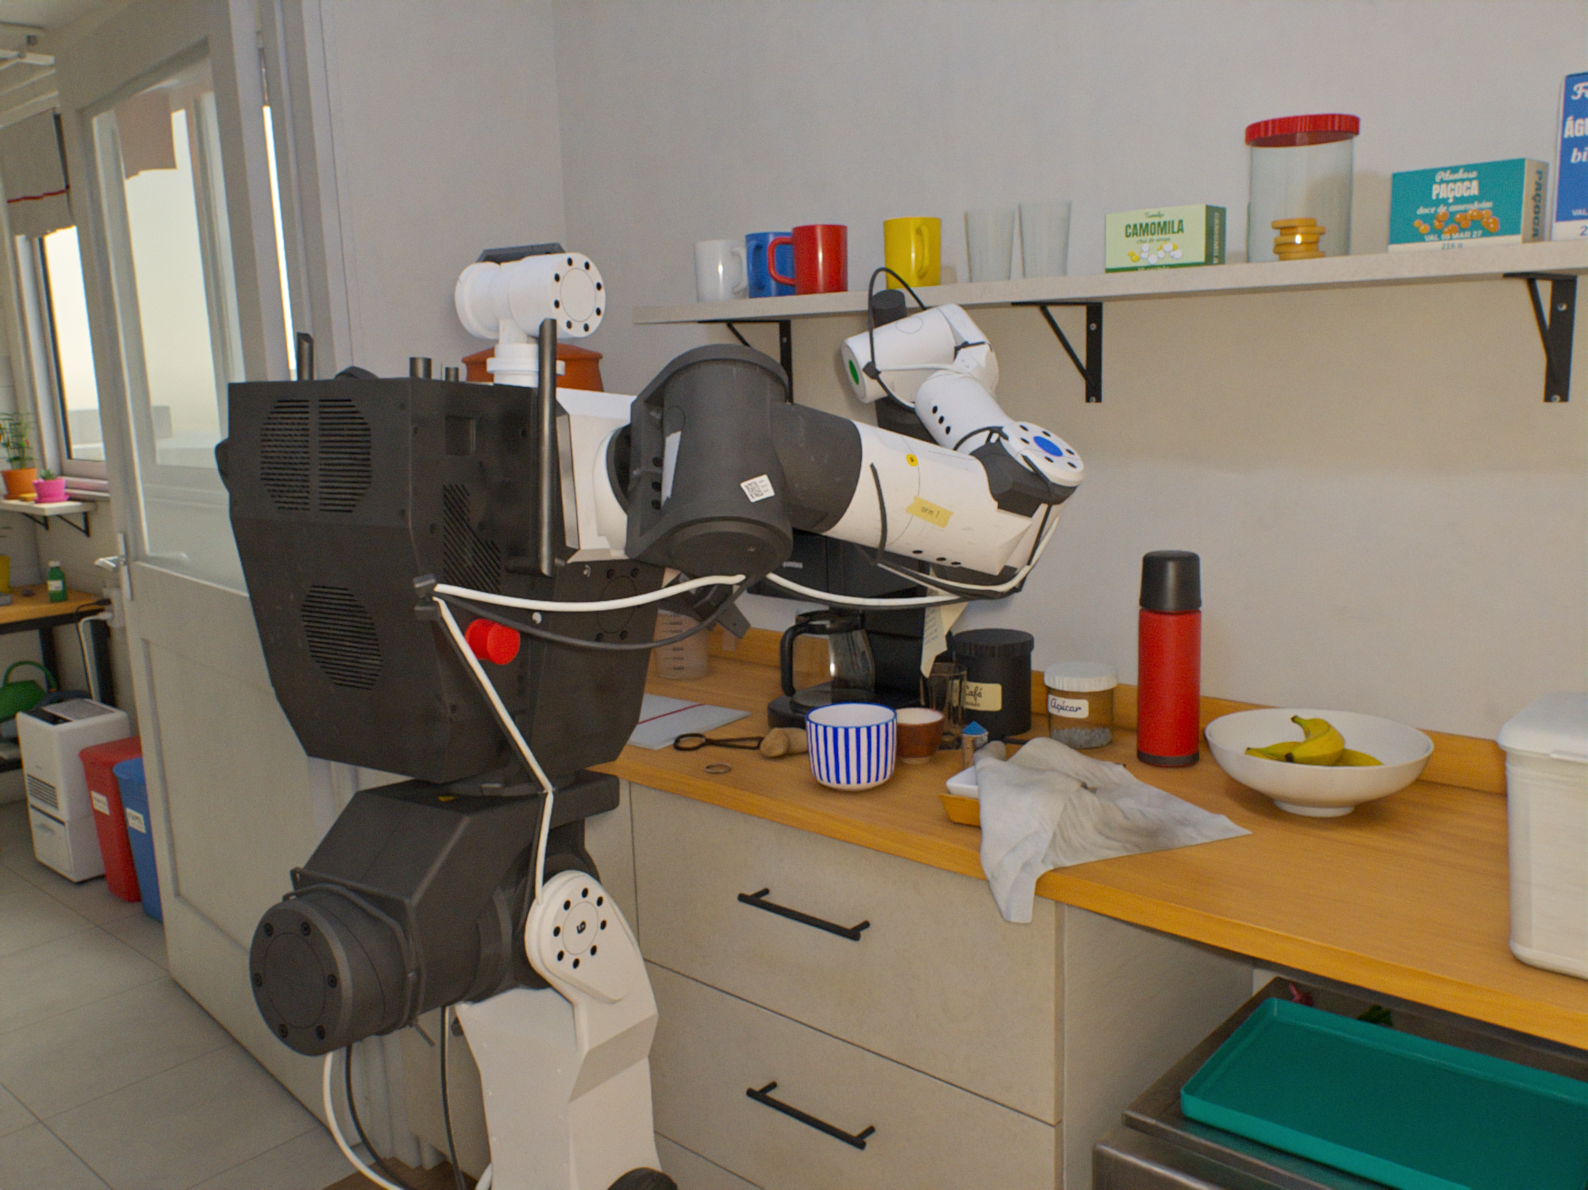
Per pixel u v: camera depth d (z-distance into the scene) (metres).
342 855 1.030
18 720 3.912
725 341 2.263
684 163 2.262
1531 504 1.482
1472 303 1.490
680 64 2.232
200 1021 3.006
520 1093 1.178
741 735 1.880
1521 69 1.423
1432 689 1.584
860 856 1.557
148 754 3.082
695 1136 1.848
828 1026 1.637
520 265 1.079
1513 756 1.093
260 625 1.027
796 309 1.858
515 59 2.374
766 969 1.696
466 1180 2.387
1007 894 1.374
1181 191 1.692
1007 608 1.968
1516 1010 1.076
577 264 1.077
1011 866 1.382
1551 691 1.499
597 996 1.122
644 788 1.802
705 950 1.770
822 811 1.559
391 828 1.030
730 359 0.963
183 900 3.076
